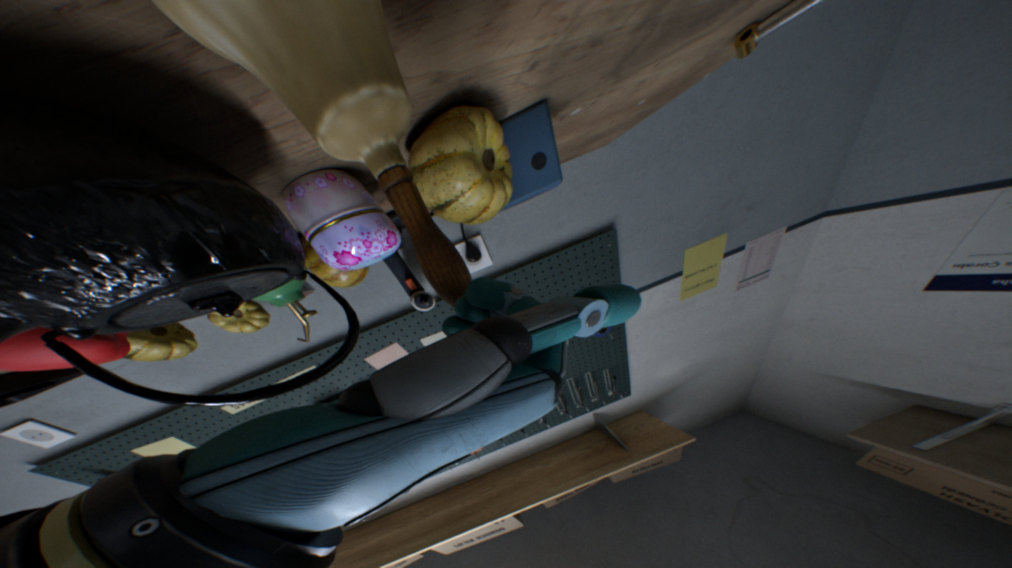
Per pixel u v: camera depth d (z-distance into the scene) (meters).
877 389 0.906
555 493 0.964
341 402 0.064
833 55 0.523
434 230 0.121
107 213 0.082
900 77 0.555
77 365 0.113
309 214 0.207
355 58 0.077
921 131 0.571
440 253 0.124
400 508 1.181
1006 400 0.696
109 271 0.090
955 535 0.806
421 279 0.589
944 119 0.544
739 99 0.529
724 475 1.195
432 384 0.059
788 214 0.729
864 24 0.504
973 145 0.536
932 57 0.518
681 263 0.741
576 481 0.976
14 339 0.165
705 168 0.596
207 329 0.544
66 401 0.561
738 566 0.918
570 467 1.040
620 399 1.048
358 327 0.222
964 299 0.655
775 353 1.116
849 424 1.047
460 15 0.120
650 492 1.247
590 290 0.085
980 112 0.512
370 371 0.679
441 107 0.181
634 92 0.301
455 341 0.066
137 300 0.104
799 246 0.813
